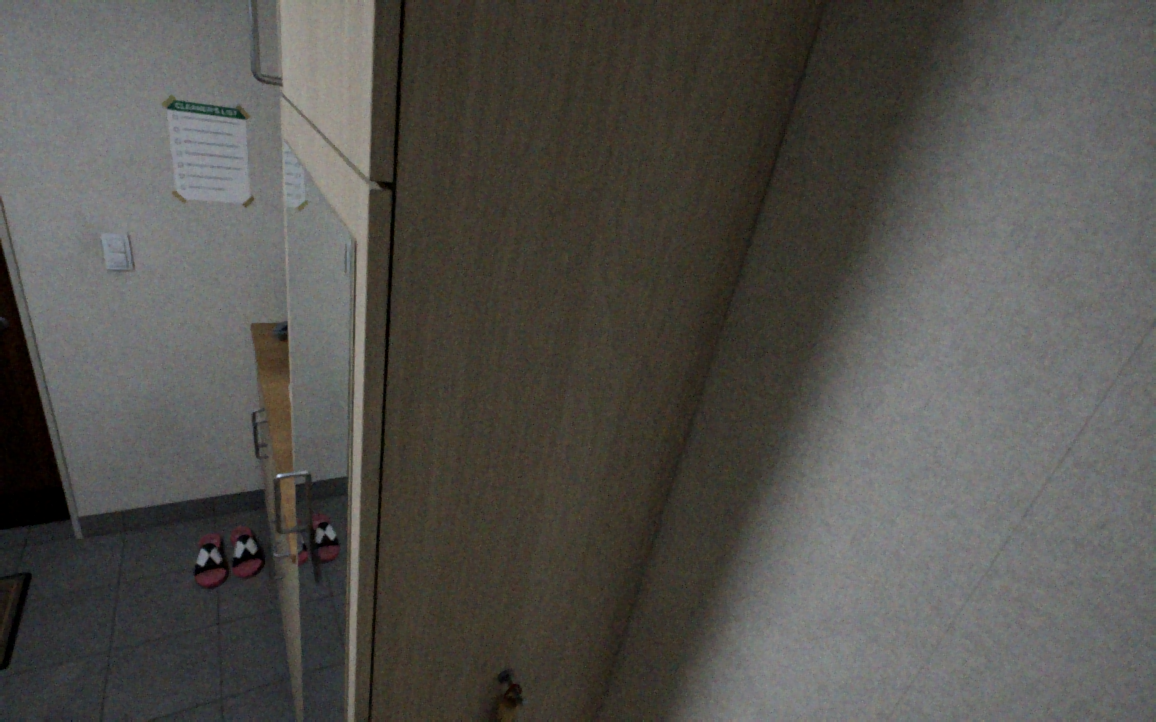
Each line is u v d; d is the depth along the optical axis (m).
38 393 2.064
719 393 0.700
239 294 2.122
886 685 0.543
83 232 1.822
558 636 0.829
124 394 2.094
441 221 0.464
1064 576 0.419
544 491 0.672
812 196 0.571
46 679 1.780
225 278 2.075
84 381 2.015
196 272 2.023
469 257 0.490
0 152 1.649
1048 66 0.405
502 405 0.582
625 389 0.657
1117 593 0.394
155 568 2.197
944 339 0.477
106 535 2.288
